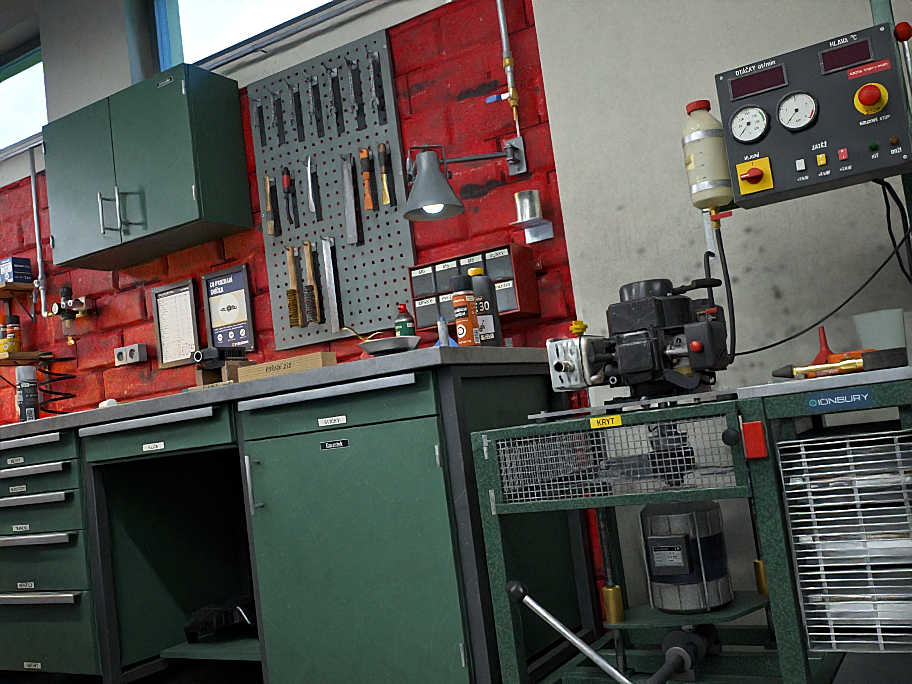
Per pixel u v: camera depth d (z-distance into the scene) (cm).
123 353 353.7
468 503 200.9
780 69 180.1
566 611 243.8
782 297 229.9
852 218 221.6
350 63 295.7
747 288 234.4
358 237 297.2
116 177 323.9
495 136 275.9
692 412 155.9
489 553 178.0
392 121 290.8
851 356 160.2
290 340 311.8
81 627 265.9
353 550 214.3
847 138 173.8
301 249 309.8
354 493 214.4
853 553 152.9
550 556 240.8
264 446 229.4
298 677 222.5
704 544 183.6
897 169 172.6
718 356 168.4
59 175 340.8
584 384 182.4
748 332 234.1
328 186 304.1
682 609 182.7
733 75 185.2
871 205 219.4
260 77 323.8
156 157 313.1
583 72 259.1
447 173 237.8
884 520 151.3
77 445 269.3
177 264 345.4
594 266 256.5
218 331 331.6
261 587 229.2
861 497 151.9
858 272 220.7
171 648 279.2
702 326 166.8
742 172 183.4
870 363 145.6
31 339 391.6
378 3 297.1
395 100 291.8
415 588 205.1
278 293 315.0
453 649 199.7
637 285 191.3
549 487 192.8
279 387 222.7
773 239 231.2
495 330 227.9
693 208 242.0
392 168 290.6
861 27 221.1
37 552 277.3
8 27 402.9
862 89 169.5
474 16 278.7
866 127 172.1
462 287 220.4
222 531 313.0
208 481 311.1
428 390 204.3
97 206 329.1
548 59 264.9
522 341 269.3
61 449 271.9
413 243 287.4
